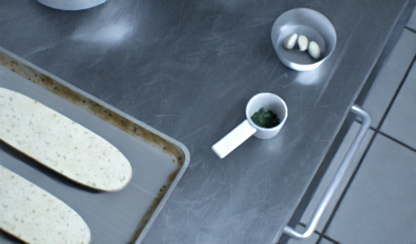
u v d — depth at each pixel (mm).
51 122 1230
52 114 1235
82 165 1207
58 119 1232
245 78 1301
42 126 1227
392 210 2175
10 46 1313
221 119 1276
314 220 1335
